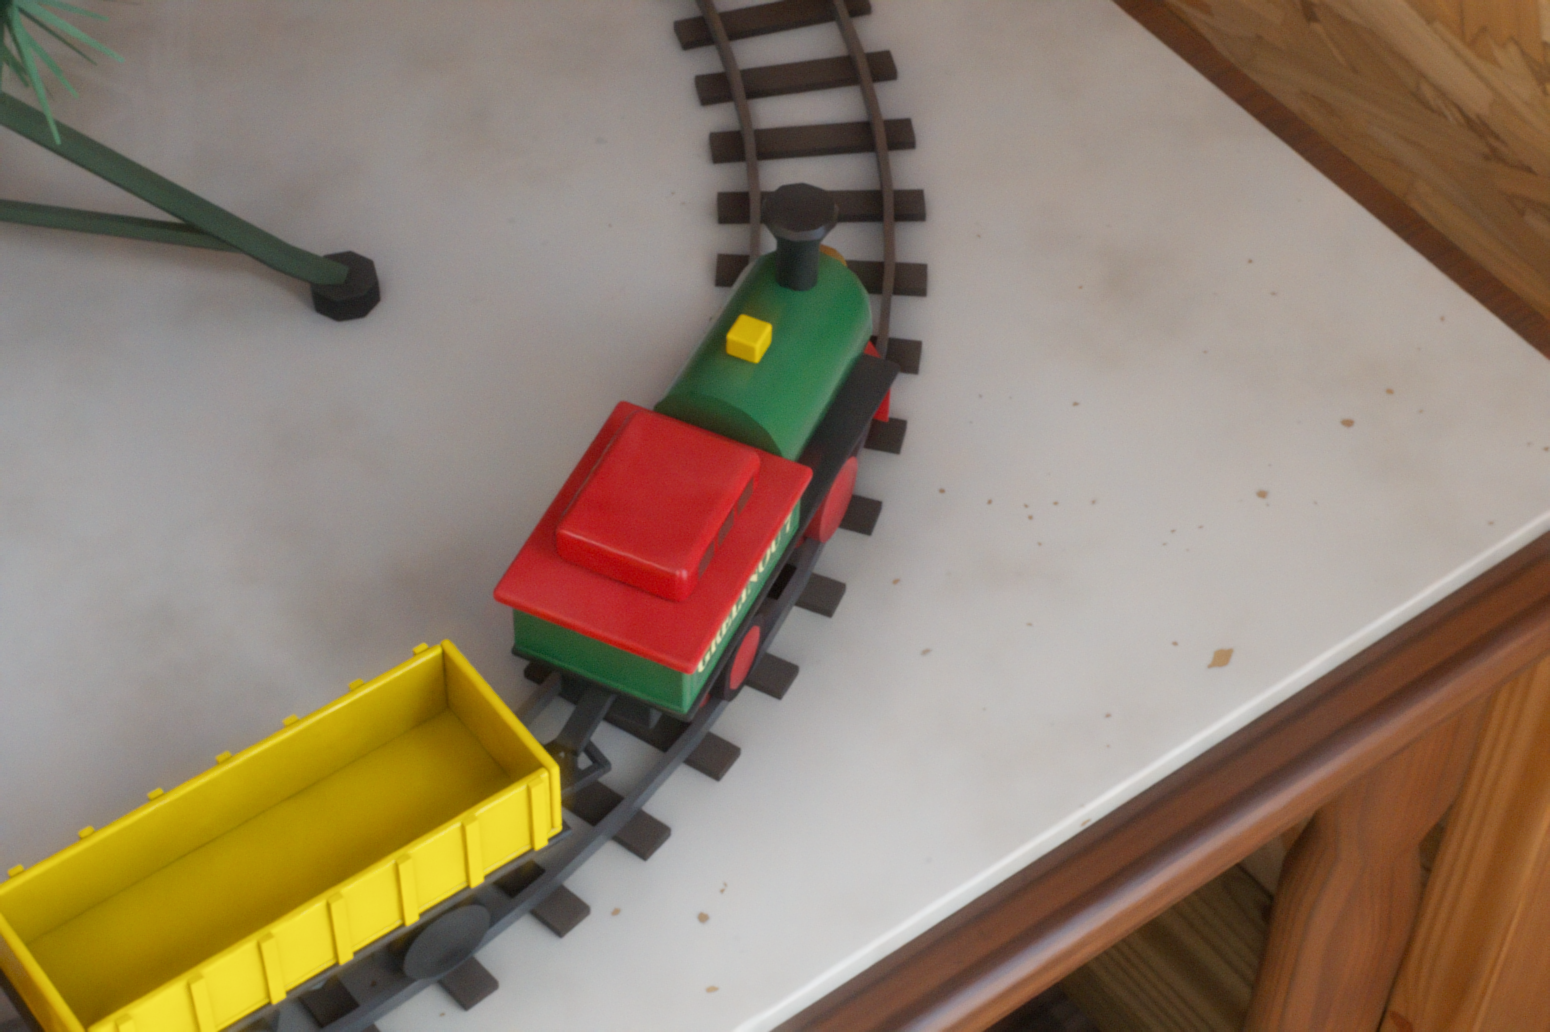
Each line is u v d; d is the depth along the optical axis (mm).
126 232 834
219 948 678
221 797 685
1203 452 817
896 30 912
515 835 688
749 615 737
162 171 873
